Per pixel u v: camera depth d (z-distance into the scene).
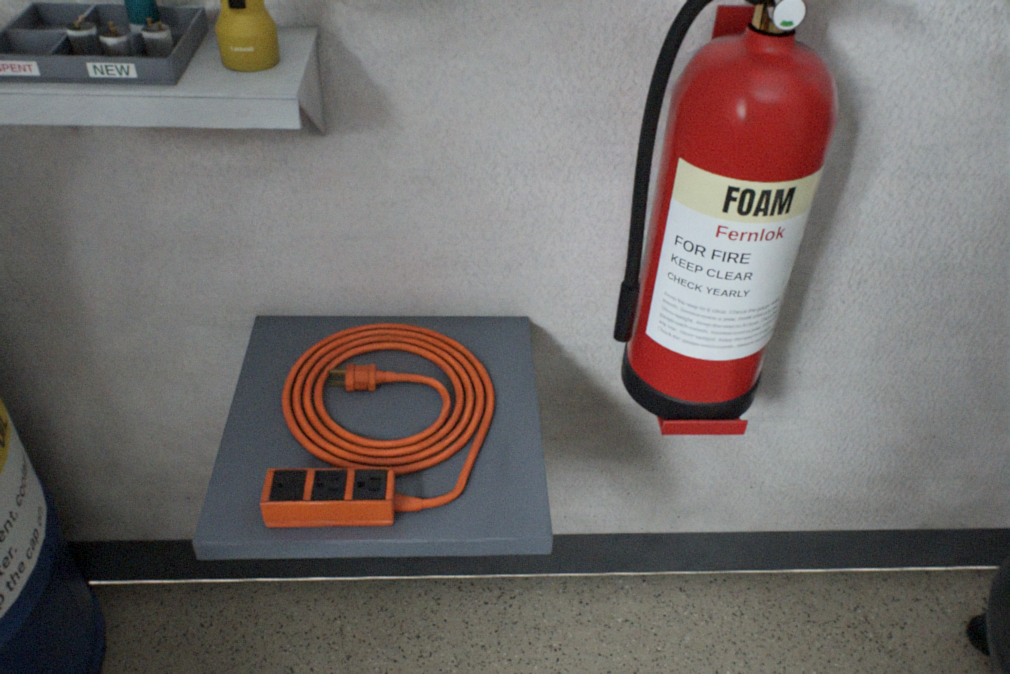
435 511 0.795
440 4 0.789
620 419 1.148
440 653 1.248
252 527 0.772
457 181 0.907
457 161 0.892
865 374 1.118
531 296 1.009
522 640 1.270
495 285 0.996
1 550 0.950
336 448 0.838
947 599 1.357
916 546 1.361
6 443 0.971
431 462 0.831
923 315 1.058
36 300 0.977
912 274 1.016
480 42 0.813
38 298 0.976
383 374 0.912
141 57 0.670
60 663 1.096
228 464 0.827
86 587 1.244
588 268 0.987
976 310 1.057
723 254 0.780
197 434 1.127
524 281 0.995
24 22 0.733
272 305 0.999
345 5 0.785
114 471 1.164
